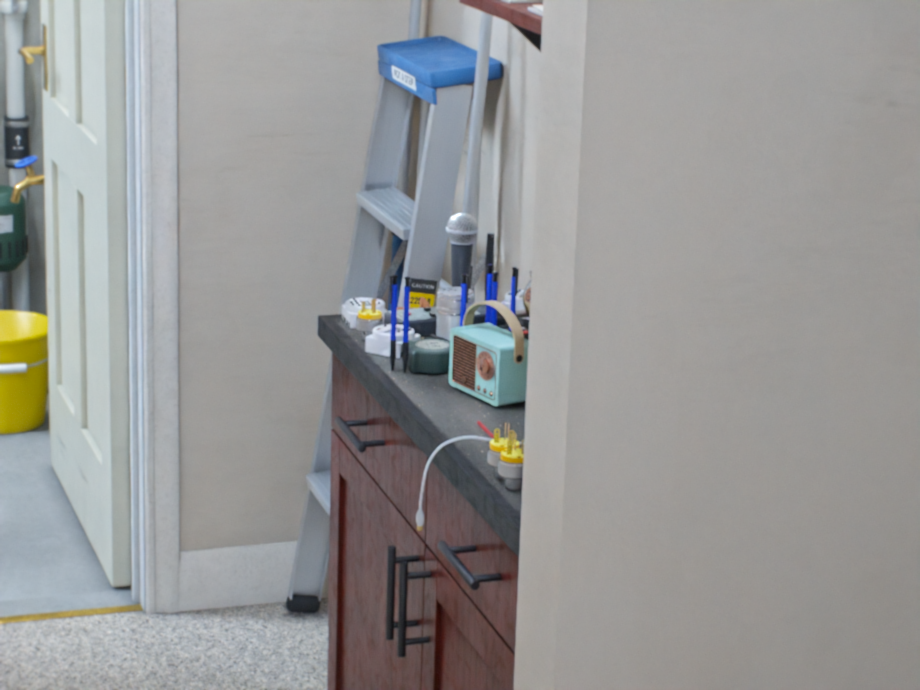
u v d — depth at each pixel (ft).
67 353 15.657
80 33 14.219
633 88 6.515
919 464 7.229
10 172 18.783
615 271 6.668
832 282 6.925
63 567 14.510
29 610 13.773
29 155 18.800
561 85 6.643
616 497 6.894
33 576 14.336
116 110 13.267
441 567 9.000
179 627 13.595
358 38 13.210
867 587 7.303
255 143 13.189
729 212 6.736
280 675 12.941
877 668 7.411
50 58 15.315
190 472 13.657
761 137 6.698
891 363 7.082
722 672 7.212
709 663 7.186
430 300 12.147
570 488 6.832
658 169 6.617
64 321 15.697
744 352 6.894
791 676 7.306
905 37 6.760
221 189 13.203
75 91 14.319
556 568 6.932
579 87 6.493
